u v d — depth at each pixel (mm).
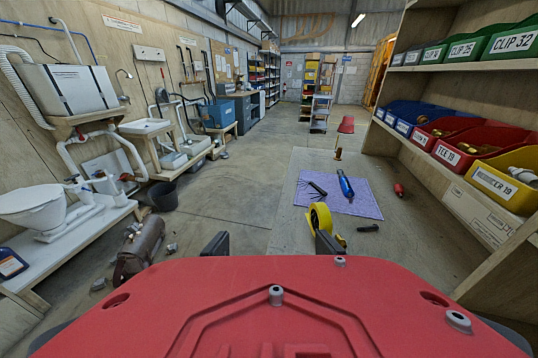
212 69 3570
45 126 1270
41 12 1248
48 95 1194
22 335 988
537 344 351
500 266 329
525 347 51
